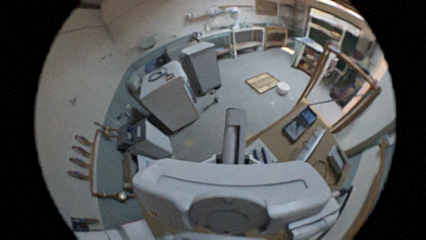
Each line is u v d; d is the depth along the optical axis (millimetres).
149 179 76
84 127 454
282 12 1962
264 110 1568
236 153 170
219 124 1576
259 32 2591
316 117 462
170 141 1562
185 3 1292
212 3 1480
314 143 390
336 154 294
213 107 1771
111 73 1050
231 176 91
